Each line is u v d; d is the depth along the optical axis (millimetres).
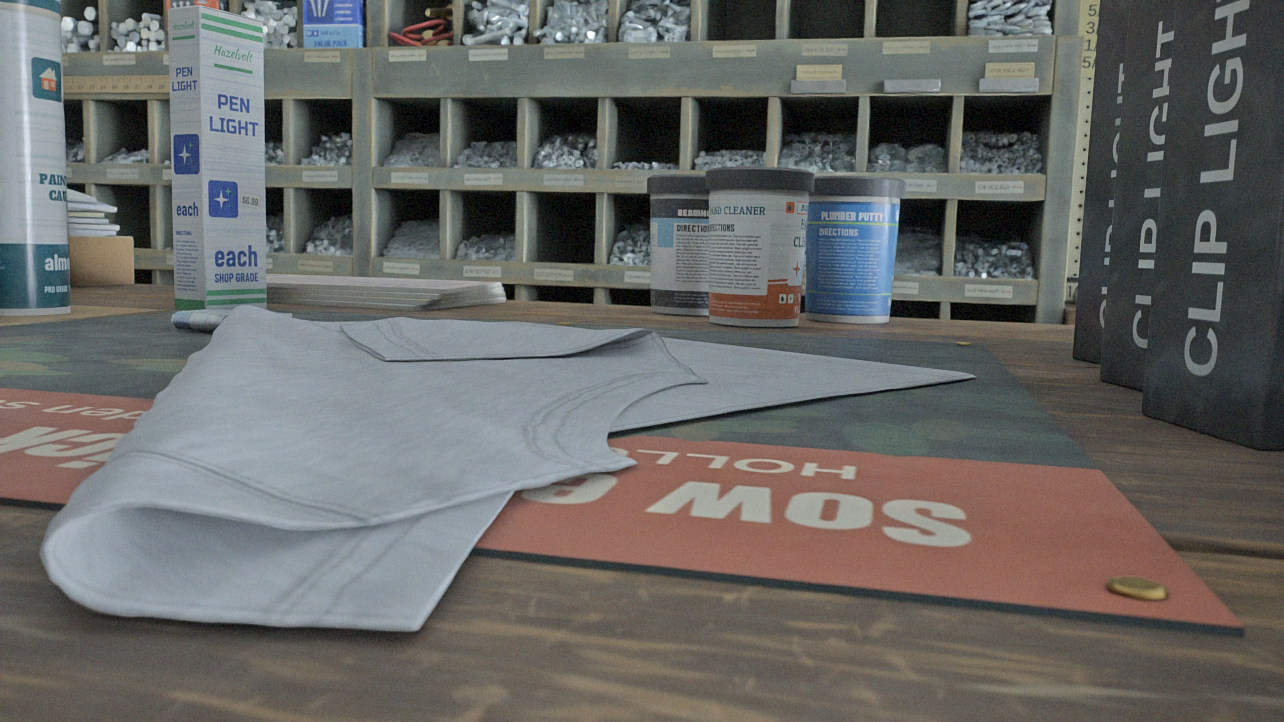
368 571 159
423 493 196
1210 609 157
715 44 1662
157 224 1954
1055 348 596
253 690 123
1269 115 293
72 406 303
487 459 227
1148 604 158
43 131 596
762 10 1951
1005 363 508
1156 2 410
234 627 143
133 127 2075
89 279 923
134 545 167
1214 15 319
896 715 122
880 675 133
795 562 174
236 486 182
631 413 301
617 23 1755
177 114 650
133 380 358
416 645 138
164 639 138
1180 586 167
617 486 224
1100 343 513
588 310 801
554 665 133
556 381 349
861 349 541
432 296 751
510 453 234
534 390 329
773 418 318
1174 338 337
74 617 145
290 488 191
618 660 135
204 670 129
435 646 138
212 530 177
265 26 1909
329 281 816
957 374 426
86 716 116
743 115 1932
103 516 174
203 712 117
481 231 1959
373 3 1848
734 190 672
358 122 1825
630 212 1911
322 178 1853
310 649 136
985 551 184
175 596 146
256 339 377
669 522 197
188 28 639
